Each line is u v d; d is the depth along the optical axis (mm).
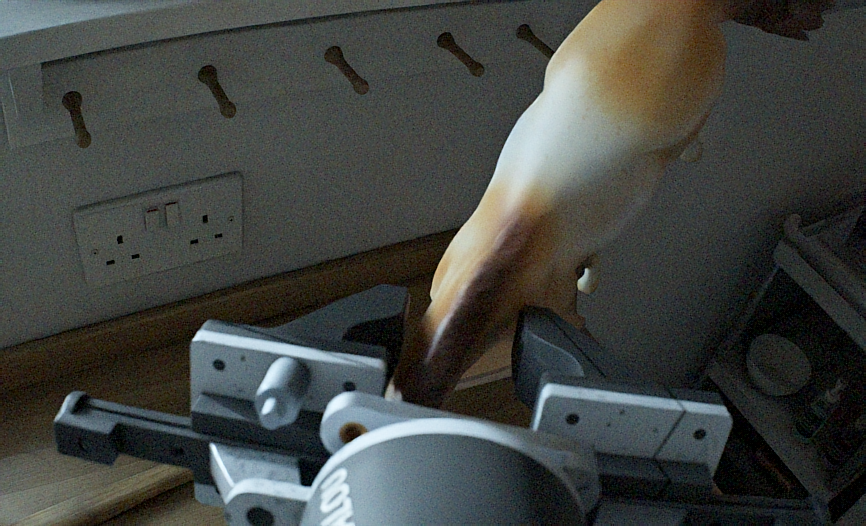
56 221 574
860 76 1077
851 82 1074
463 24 623
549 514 124
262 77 563
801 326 1545
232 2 360
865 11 960
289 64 567
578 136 225
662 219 1047
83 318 654
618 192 230
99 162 560
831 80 1037
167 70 518
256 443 162
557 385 164
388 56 609
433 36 617
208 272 696
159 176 599
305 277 744
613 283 1099
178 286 689
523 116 243
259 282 728
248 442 162
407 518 114
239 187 637
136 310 681
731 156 1030
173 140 583
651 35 217
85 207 577
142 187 597
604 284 1087
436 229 819
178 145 589
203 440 161
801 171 1182
